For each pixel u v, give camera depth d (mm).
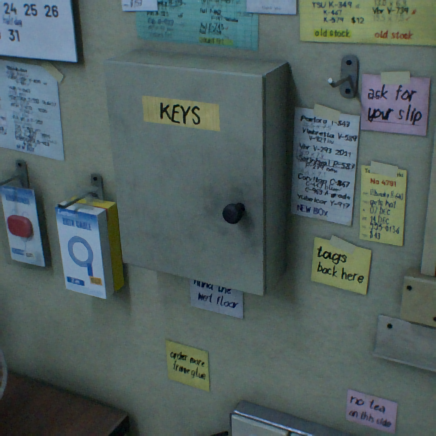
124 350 1089
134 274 1016
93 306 1083
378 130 761
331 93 773
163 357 1054
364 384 902
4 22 928
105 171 967
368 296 849
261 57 795
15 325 1192
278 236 846
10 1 910
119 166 862
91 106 935
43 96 965
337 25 739
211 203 819
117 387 1130
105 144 948
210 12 802
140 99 810
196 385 1043
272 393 981
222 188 804
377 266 828
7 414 1117
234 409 994
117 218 977
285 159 825
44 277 1110
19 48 933
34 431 1080
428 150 747
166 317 1020
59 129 975
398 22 709
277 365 957
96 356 1125
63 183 1012
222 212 787
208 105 770
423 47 708
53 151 996
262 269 822
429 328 823
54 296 1116
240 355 981
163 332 1034
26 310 1163
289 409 978
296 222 856
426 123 734
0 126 1025
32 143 1009
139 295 1028
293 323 917
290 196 846
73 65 922
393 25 712
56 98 956
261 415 981
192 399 1060
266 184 786
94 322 1096
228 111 762
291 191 840
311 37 757
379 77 739
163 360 1057
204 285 960
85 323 1107
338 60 755
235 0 782
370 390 901
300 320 910
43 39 909
